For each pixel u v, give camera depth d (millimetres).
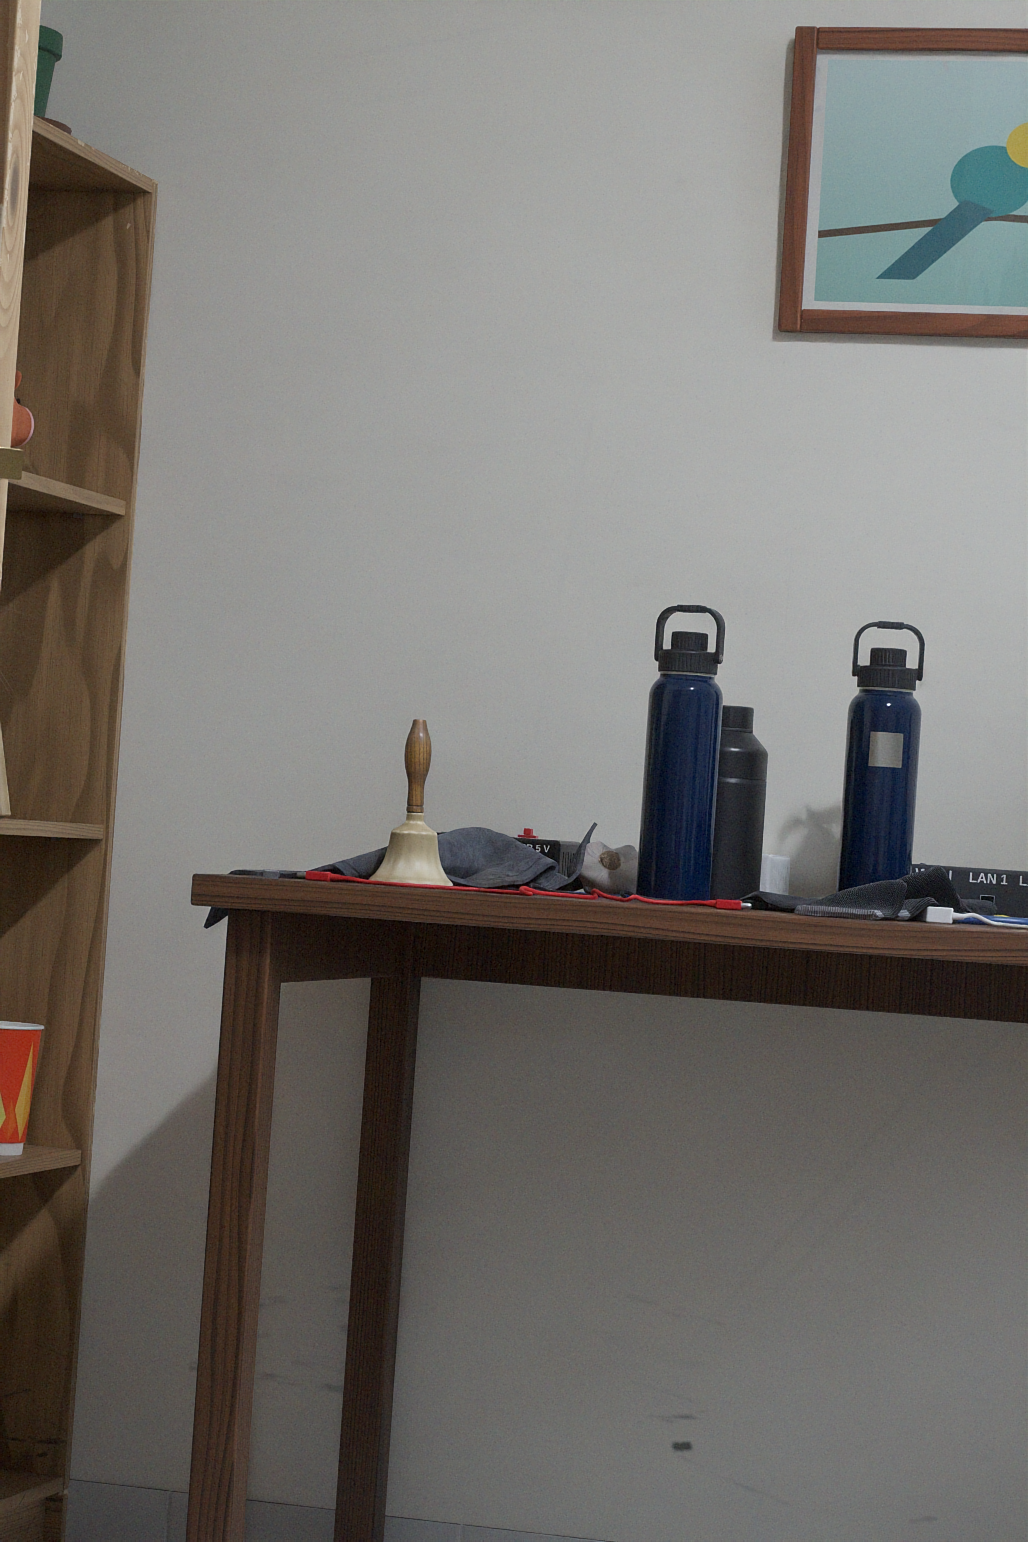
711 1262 3976
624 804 4018
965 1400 3903
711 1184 3979
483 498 4069
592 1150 4013
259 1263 3561
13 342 2227
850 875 3719
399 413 4097
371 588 4098
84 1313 4154
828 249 3973
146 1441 4130
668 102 4032
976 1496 3897
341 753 4100
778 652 3981
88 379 4168
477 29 4089
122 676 4155
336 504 4112
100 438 4162
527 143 4070
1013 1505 3887
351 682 4100
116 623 4150
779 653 3980
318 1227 4088
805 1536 3941
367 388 4107
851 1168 3942
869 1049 3941
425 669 4079
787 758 3974
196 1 4174
